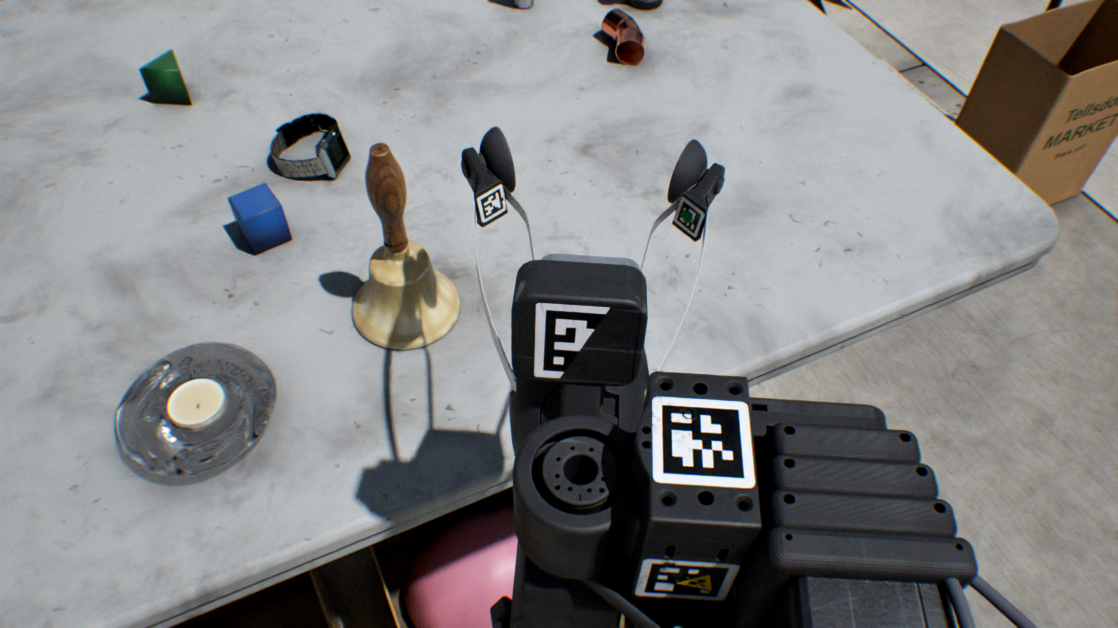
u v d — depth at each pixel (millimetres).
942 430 1481
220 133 780
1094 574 1321
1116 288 1715
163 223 704
